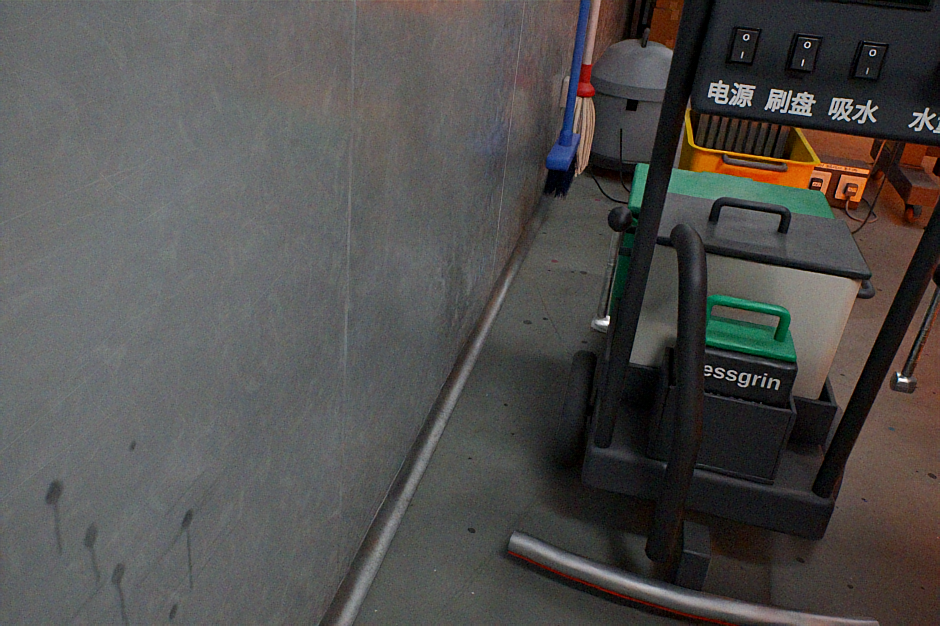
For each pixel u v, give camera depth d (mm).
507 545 1251
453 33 1145
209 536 679
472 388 1631
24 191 401
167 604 631
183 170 533
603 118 2848
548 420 1558
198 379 607
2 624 450
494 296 1979
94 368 482
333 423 945
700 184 1543
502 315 1923
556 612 1146
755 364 1064
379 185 943
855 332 2032
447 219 1332
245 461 720
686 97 854
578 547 1263
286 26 639
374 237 962
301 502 889
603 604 1168
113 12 440
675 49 825
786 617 1106
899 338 958
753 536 1328
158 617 621
